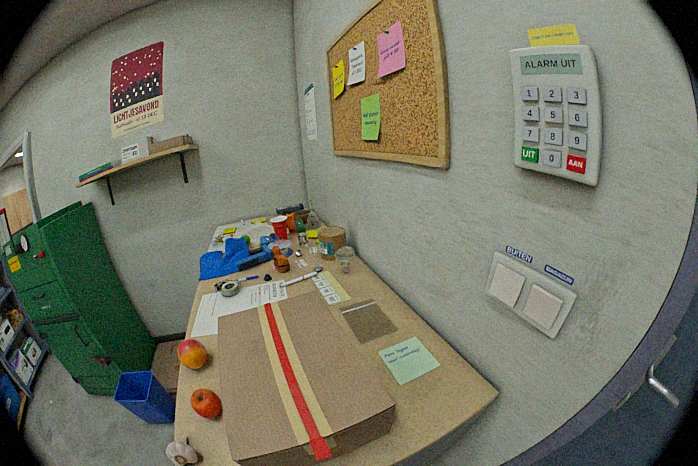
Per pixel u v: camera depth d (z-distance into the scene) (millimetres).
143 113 927
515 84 199
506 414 310
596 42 79
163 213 1211
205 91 1059
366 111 586
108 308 939
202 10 785
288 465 215
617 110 100
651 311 88
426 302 546
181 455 191
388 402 248
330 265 840
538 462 293
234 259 862
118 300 1083
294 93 1283
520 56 172
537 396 248
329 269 815
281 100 1271
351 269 806
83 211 818
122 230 1102
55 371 662
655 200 83
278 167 1429
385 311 596
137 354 1096
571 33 102
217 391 367
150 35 704
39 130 442
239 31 968
